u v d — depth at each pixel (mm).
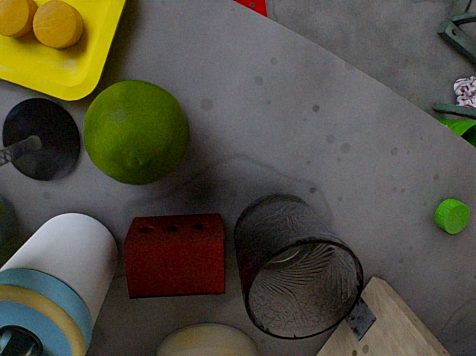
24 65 211
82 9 210
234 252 290
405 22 1087
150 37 224
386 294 285
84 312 174
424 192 291
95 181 255
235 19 226
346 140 266
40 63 216
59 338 158
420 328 240
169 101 191
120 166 184
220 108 247
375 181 281
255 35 232
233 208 275
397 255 312
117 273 285
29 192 252
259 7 1019
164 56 230
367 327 286
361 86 252
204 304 306
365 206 289
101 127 175
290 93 248
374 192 285
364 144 269
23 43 212
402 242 308
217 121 250
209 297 304
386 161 276
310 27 1067
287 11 1043
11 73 207
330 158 270
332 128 261
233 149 259
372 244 304
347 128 262
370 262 311
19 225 260
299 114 255
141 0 215
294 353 342
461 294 347
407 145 273
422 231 306
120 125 173
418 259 318
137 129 174
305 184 275
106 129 174
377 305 290
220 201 272
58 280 172
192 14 222
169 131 184
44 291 158
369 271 315
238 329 321
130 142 175
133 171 187
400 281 325
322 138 263
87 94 219
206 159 259
